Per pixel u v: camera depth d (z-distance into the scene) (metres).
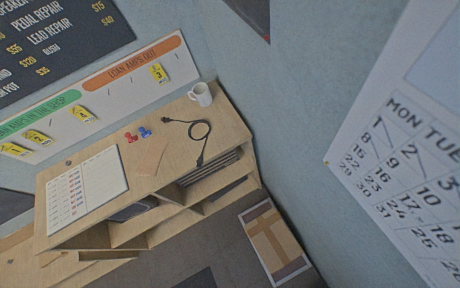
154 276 1.601
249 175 1.727
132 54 0.807
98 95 0.875
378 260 0.424
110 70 0.817
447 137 0.173
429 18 0.144
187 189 1.325
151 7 0.725
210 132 0.948
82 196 0.922
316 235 0.846
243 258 1.525
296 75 0.353
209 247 1.610
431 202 0.223
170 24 0.797
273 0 0.305
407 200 0.255
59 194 0.956
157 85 0.967
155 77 0.914
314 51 0.278
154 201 1.266
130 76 0.873
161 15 0.759
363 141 0.275
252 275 1.464
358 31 0.203
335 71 0.261
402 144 0.219
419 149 0.203
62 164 1.058
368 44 0.200
